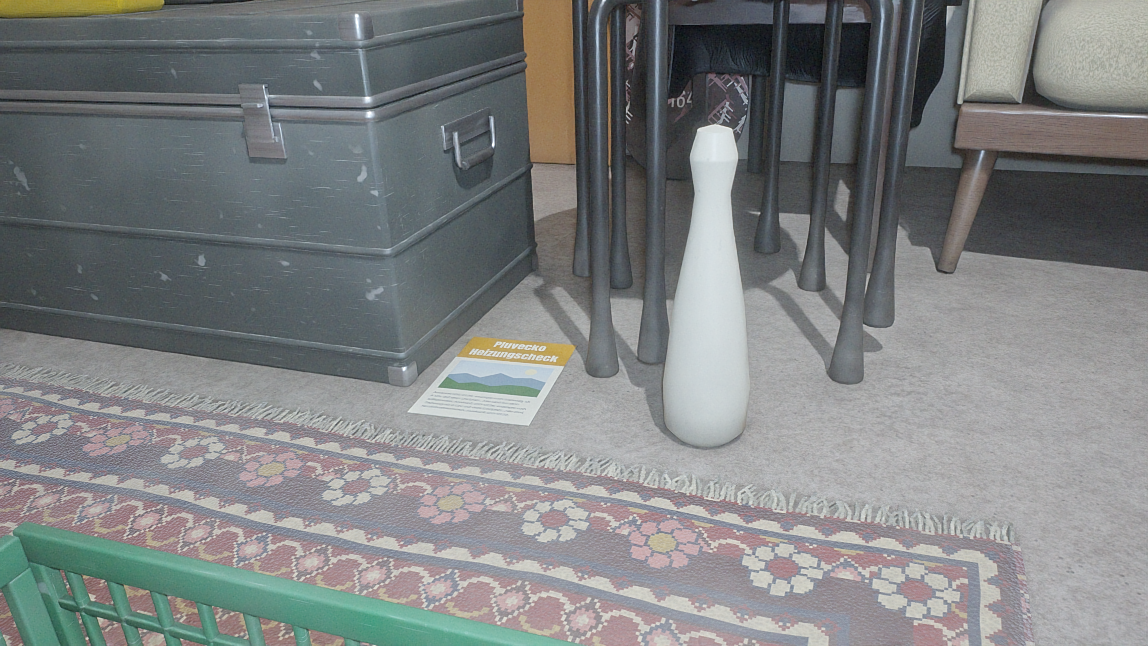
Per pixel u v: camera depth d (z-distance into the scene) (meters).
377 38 0.868
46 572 0.464
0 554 0.440
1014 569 0.672
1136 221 1.498
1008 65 1.156
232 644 0.437
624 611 0.644
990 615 0.627
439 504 0.779
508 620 0.639
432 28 0.972
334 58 0.862
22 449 0.895
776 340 1.094
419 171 0.982
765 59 1.562
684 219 1.604
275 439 0.896
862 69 1.547
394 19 0.898
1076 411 0.904
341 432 0.905
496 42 1.145
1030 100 1.207
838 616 0.631
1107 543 0.706
